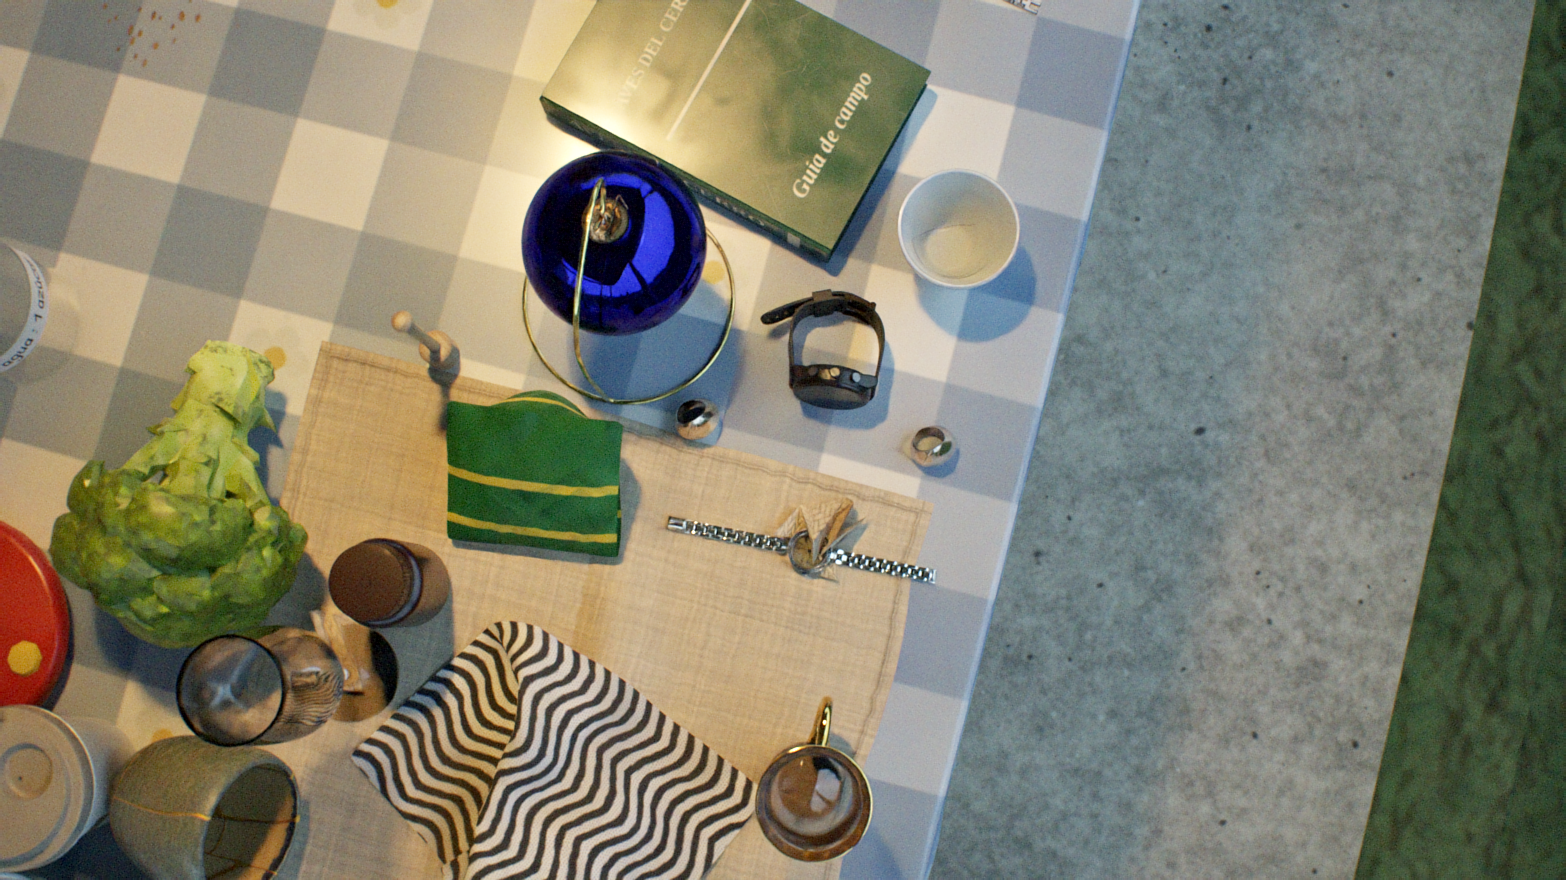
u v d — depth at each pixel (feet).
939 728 3.022
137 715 3.023
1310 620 5.489
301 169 3.150
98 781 2.768
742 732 3.018
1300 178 5.675
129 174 3.150
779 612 3.044
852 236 3.134
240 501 2.709
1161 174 5.676
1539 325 5.613
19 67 3.177
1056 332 3.114
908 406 3.095
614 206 2.607
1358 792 5.419
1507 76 5.723
